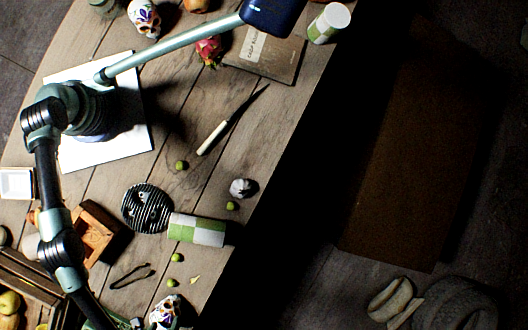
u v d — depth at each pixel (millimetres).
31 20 1406
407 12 1745
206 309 1695
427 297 1849
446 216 1392
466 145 1381
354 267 1816
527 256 2106
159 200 838
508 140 1957
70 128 610
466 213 1932
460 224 1931
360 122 1574
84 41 778
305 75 885
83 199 817
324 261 1780
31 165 780
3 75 1405
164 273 898
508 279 2085
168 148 843
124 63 541
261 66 848
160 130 836
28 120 467
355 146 1580
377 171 1308
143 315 867
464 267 1975
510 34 1901
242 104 865
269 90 873
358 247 1324
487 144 1921
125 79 797
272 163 891
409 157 1329
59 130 496
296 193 1719
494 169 1950
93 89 634
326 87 1699
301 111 892
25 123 464
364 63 1723
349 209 1602
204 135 855
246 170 881
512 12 1894
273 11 306
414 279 1902
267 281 1736
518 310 2158
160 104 830
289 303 1770
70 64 777
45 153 457
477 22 1840
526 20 1912
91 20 776
